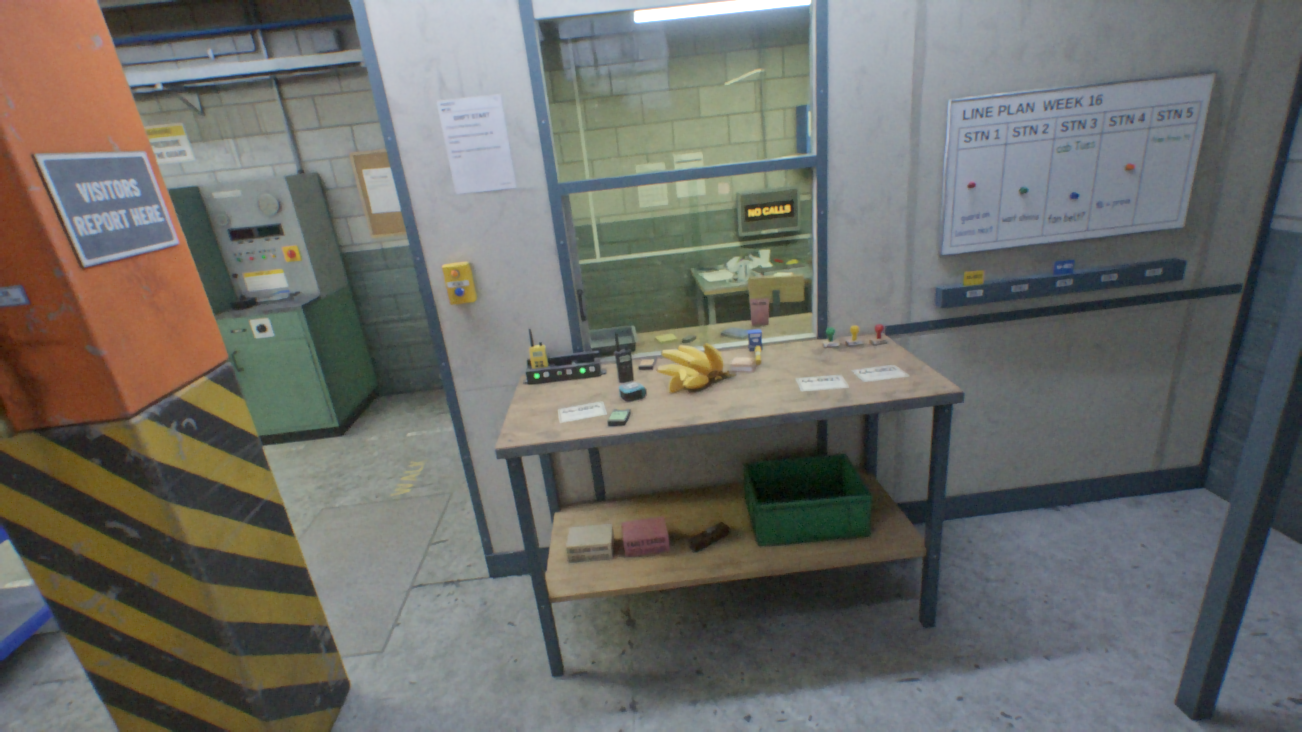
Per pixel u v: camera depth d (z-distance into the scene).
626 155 4.352
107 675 1.604
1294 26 2.078
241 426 1.739
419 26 1.912
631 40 4.099
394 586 2.663
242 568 1.672
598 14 1.958
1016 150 2.147
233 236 3.912
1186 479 2.703
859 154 2.133
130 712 1.652
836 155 2.129
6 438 1.361
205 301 1.652
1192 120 2.150
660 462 2.511
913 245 2.257
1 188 1.182
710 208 4.520
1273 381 1.410
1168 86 2.104
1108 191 2.219
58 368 1.312
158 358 1.465
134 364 1.392
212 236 3.886
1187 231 2.309
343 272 4.462
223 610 1.581
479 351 2.295
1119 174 2.200
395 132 2.013
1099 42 2.056
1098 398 2.538
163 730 1.681
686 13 2.972
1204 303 2.418
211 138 4.143
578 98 4.198
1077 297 2.374
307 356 3.946
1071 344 2.443
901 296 2.326
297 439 4.198
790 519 2.124
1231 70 2.115
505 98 1.999
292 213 3.894
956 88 2.077
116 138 1.418
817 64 2.018
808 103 4.309
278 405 4.050
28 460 1.380
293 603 1.884
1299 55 2.112
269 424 4.093
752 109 4.299
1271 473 1.456
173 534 1.470
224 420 1.671
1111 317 2.413
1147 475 2.682
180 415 1.513
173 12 3.877
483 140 2.038
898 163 2.152
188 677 1.623
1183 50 2.082
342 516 3.242
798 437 2.512
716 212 4.533
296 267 4.013
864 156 2.136
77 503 1.425
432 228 2.128
